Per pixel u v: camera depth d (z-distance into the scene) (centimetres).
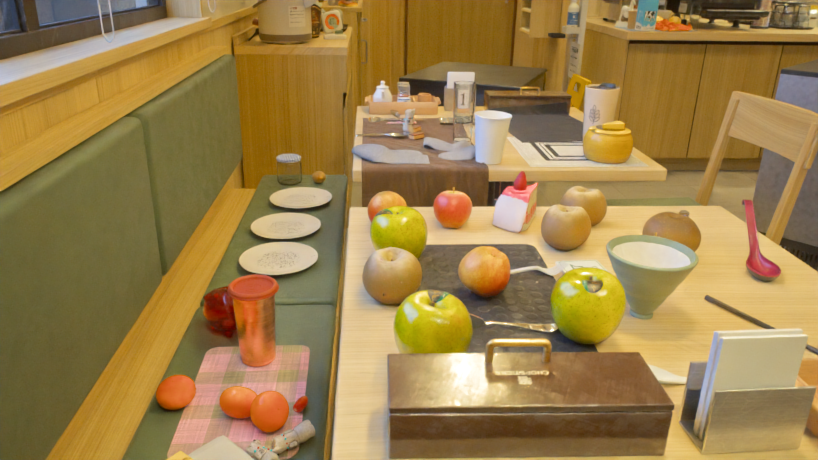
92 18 154.4
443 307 73.2
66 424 97.6
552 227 107.4
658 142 395.5
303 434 103.3
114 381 129.9
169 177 148.7
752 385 63.3
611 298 77.5
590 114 170.9
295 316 143.0
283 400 107.1
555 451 62.9
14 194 86.0
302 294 152.7
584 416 61.5
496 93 213.0
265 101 266.4
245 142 272.2
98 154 109.8
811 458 63.7
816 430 66.4
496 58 569.2
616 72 386.4
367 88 474.8
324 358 128.1
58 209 95.4
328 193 215.4
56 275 94.7
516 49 568.2
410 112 179.8
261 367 124.4
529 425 61.7
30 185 89.7
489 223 121.1
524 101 211.1
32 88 98.9
